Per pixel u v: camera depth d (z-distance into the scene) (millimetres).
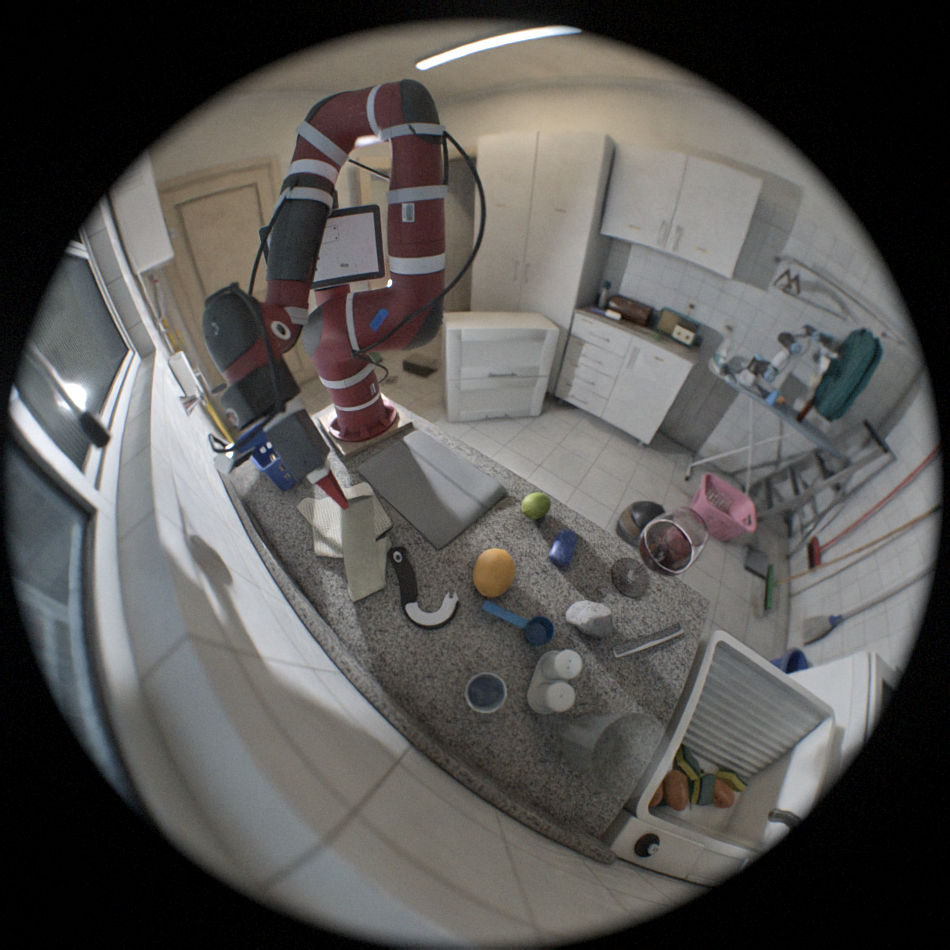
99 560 110
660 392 1709
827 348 792
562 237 1442
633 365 1732
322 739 158
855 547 820
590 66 525
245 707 116
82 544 104
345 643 440
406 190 291
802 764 229
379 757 199
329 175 264
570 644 457
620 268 1675
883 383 656
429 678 415
